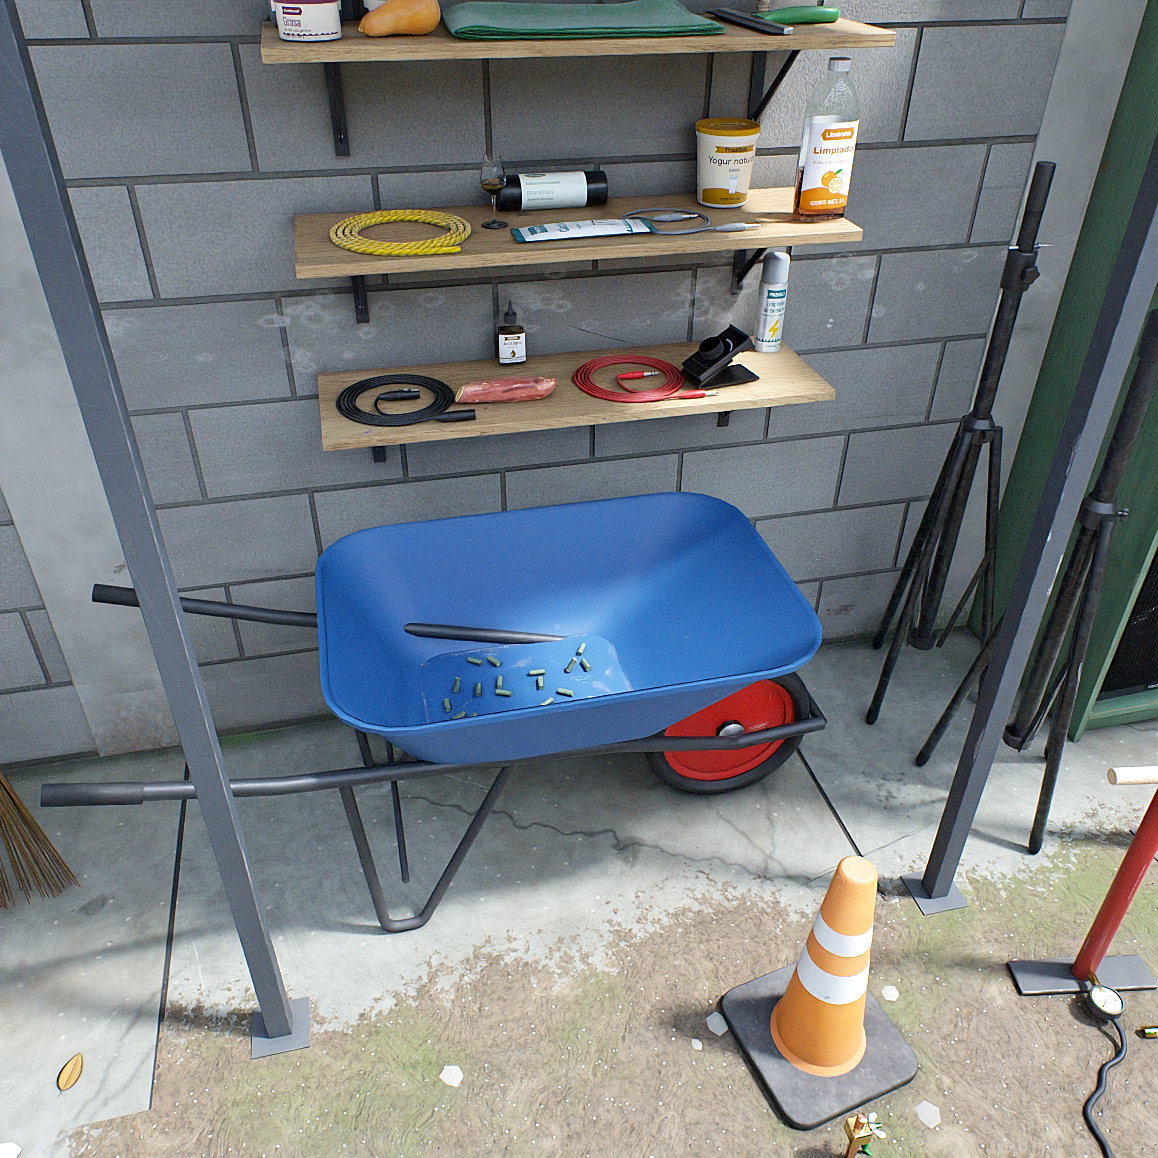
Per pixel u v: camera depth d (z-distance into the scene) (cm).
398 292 193.0
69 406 190.2
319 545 220.4
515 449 217.9
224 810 147.6
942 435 243.2
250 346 192.4
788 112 191.5
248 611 203.7
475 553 212.5
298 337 193.3
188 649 131.8
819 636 179.2
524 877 210.3
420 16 147.9
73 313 104.4
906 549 261.3
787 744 225.1
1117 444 179.4
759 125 181.0
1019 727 218.3
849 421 234.6
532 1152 165.4
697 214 182.0
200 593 219.8
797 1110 169.1
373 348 197.9
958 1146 166.8
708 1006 186.8
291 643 232.6
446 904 204.6
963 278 220.4
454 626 213.2
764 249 192.6
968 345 230.6
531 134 182.7
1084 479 150.8
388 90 173.4
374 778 173.7
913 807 227.0
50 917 201.5
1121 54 200.0
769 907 204.6
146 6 159.0
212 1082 174.3
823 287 213.7
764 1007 184.3
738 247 172.4
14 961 193.5
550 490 226.0
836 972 162.8
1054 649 205.3
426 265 161.7
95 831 219.5
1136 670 240.3
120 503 117.2
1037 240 218.9
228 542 214.5
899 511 253.6
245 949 165.6
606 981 190.6
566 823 222.3
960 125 200.8
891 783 232.9
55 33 158.0
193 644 226.7
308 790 169.8
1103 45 198.1
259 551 217.4
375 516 219.2
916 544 244.8
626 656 210.7
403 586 210.1
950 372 233.6
